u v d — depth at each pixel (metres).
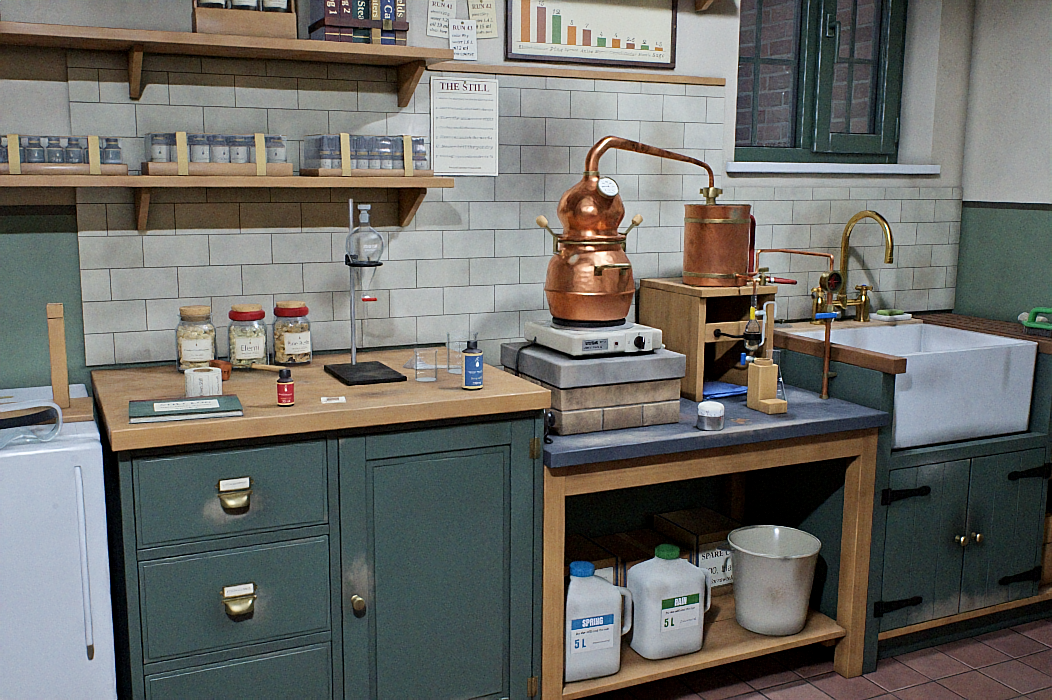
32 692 1.933
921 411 2.839
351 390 2.228
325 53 2.362
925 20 3.443
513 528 2.297
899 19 3.469
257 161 2.320
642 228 3.012
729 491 3.243
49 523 1.900
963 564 2.946
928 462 2.821
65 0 2.297
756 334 2.713
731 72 3.071
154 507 1.954
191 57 2.427
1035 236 3.290
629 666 2.581
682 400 2.811
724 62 3.056
